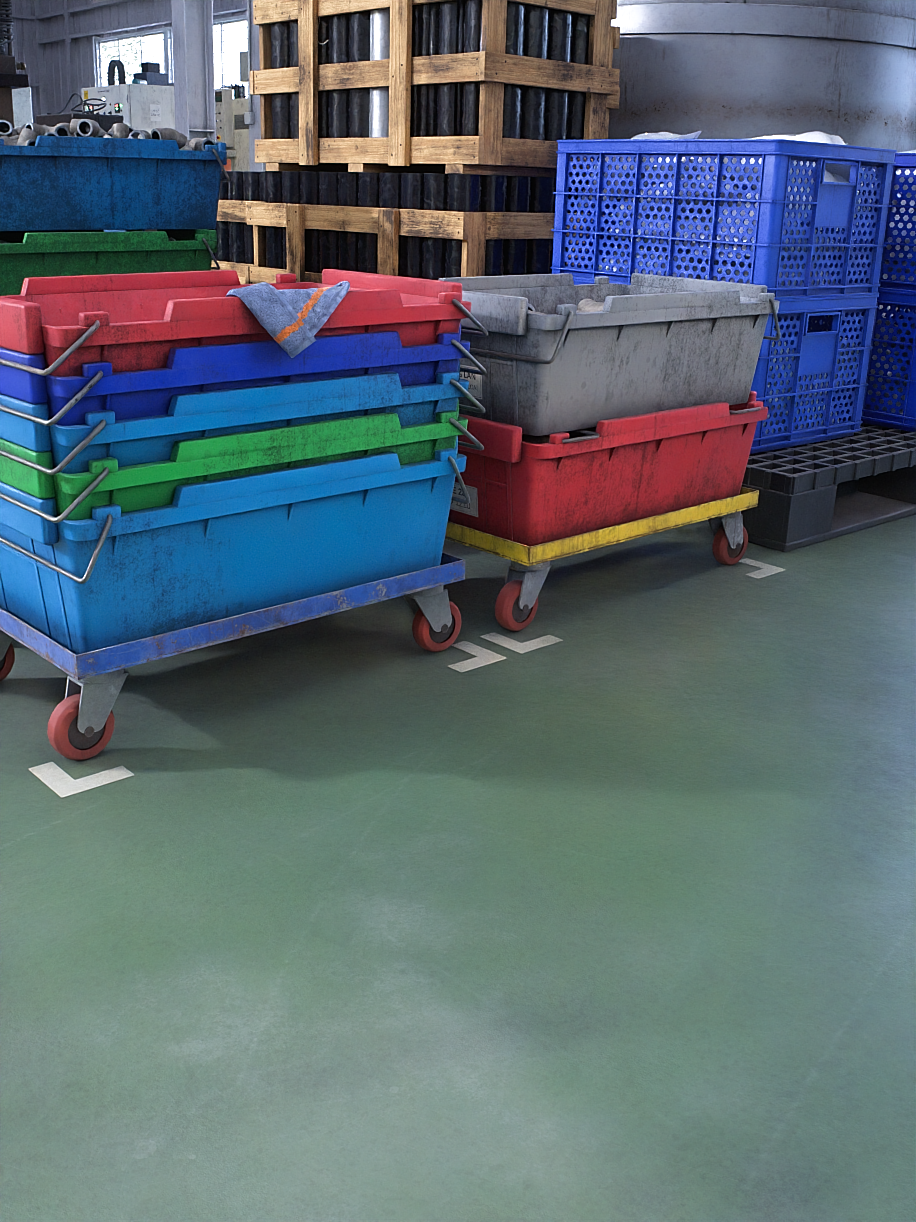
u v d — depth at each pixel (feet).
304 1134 2.888
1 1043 3.154
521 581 6.146
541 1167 2.809
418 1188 2.739
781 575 7.246
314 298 4.668
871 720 5.276
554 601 6.677
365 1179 2.759
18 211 8.643
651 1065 3.153
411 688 5.479
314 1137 2.879
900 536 8.161
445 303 5.176
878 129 12.945
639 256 8.490
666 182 8.181
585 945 3.654
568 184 8.865
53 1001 3.326
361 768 4.721
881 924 3.791
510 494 6.041
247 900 3.833
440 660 5.809
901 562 7.578
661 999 3.415
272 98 10.902
